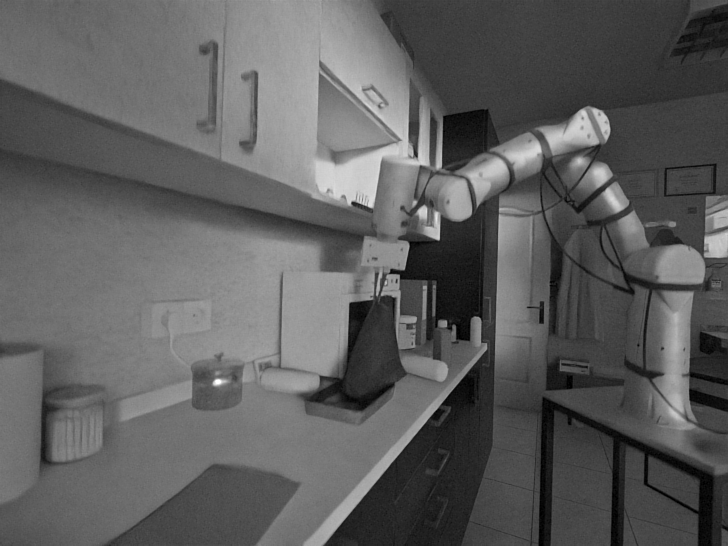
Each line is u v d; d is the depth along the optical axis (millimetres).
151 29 529
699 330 2940
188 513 495
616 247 948
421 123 1671
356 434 762
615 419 863
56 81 429
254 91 669
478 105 3230
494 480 2190
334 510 516
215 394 863
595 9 2048
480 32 2267
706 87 2829
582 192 956
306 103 870
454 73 2732
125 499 527
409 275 2066
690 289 823
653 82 2779
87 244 751
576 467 2368
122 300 816
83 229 743
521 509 1921
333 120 1253
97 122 488
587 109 868
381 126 1309
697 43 2295
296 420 826
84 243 746
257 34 720
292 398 969
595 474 2288
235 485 561
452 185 797
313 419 834
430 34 2299
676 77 2703
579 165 952
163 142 562
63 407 612
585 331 3217
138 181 814
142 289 855
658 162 3075
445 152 1982
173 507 506
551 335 3422
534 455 2513
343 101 1113
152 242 874
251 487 557
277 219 1278
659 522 1848
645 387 865
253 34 710
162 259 898
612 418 868
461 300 1931
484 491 2073
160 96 544
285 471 613
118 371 812
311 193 898
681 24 2055
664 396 842
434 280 1999
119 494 539
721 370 1997
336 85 1027
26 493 535
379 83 1239
